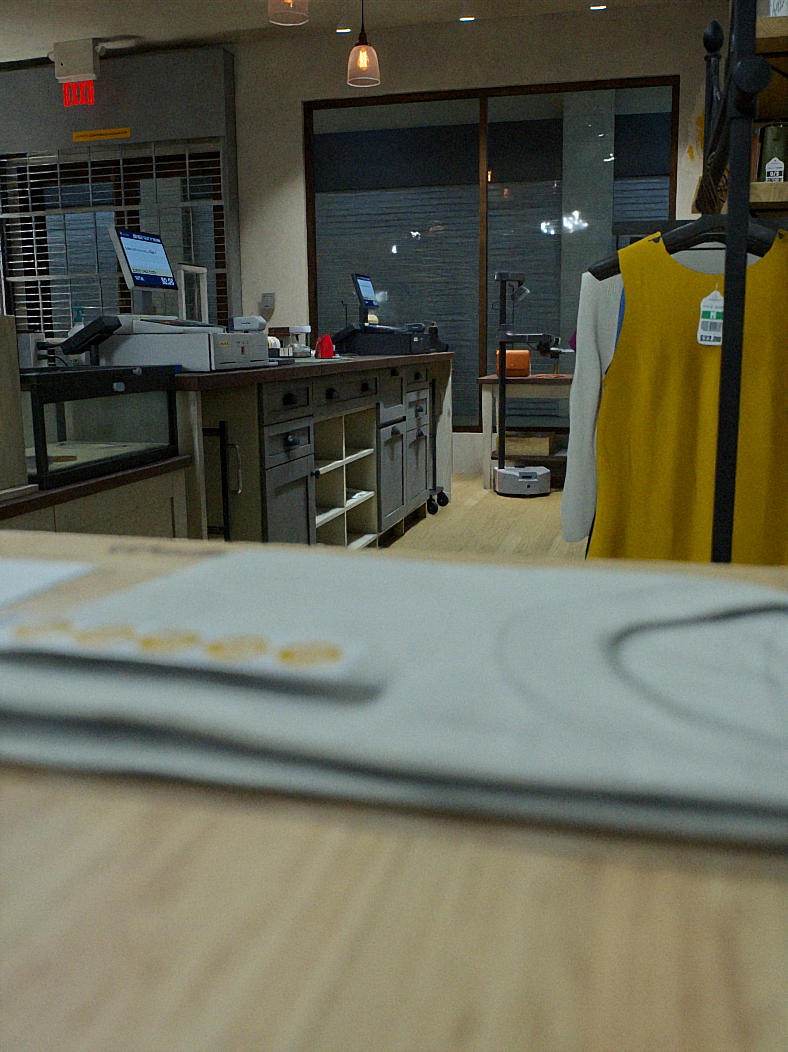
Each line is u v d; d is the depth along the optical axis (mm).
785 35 2103
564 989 171
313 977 175
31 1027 162
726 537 1266
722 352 1226
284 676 292
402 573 409
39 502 1938
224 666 299
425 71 6770
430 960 180
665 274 1615
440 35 6696
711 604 368
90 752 258
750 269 1582
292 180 7166
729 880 204
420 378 5058
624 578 397
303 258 7259
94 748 260
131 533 2358
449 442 5883
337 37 6880
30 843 223
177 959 180
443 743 236
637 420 1683
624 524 1726
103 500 2216
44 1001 168
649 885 203
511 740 237
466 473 7243
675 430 1663
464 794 229
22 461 1966
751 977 173
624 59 6422
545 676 288
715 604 367
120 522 2307
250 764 248
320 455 4043
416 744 236
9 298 7867
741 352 1218
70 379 2076
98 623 310
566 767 223
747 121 1165
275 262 7321
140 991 171
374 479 4475
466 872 210
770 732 256
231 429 3127
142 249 2919
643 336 1650
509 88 6695
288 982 174
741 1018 162
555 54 6528
